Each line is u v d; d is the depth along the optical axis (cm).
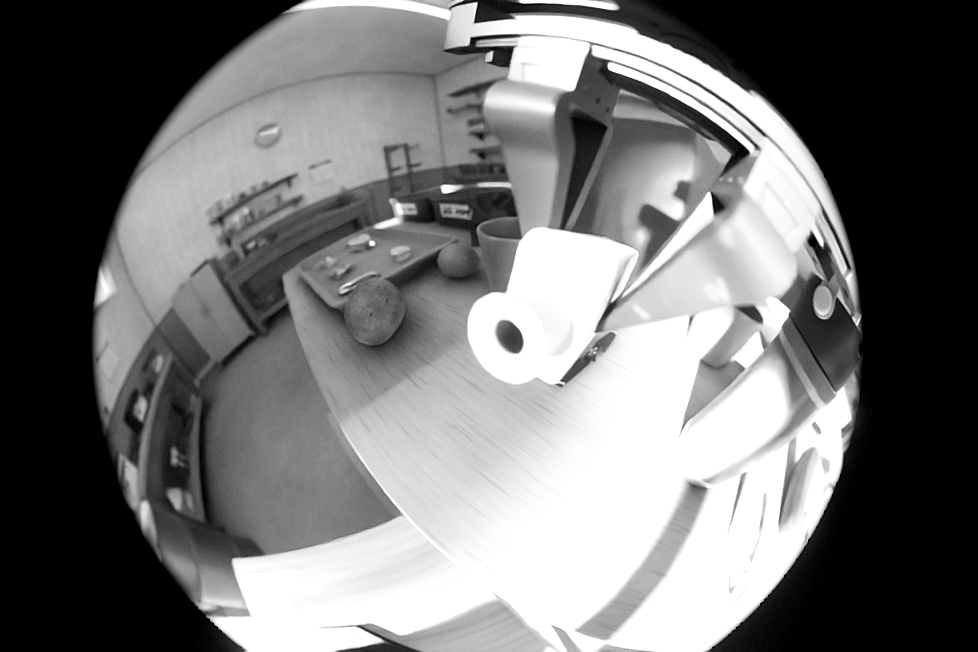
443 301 31.0
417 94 177.7
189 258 82.2
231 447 84.2
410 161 248.7
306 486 78.4
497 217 40.3
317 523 65.2
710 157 10.5
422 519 12.6
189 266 85.7
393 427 18.1
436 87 182.0
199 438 79.5
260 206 136.3
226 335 139.7
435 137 250.7
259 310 181.6
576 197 6.4
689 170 12.1
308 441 97.6
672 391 17.6
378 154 211.7
